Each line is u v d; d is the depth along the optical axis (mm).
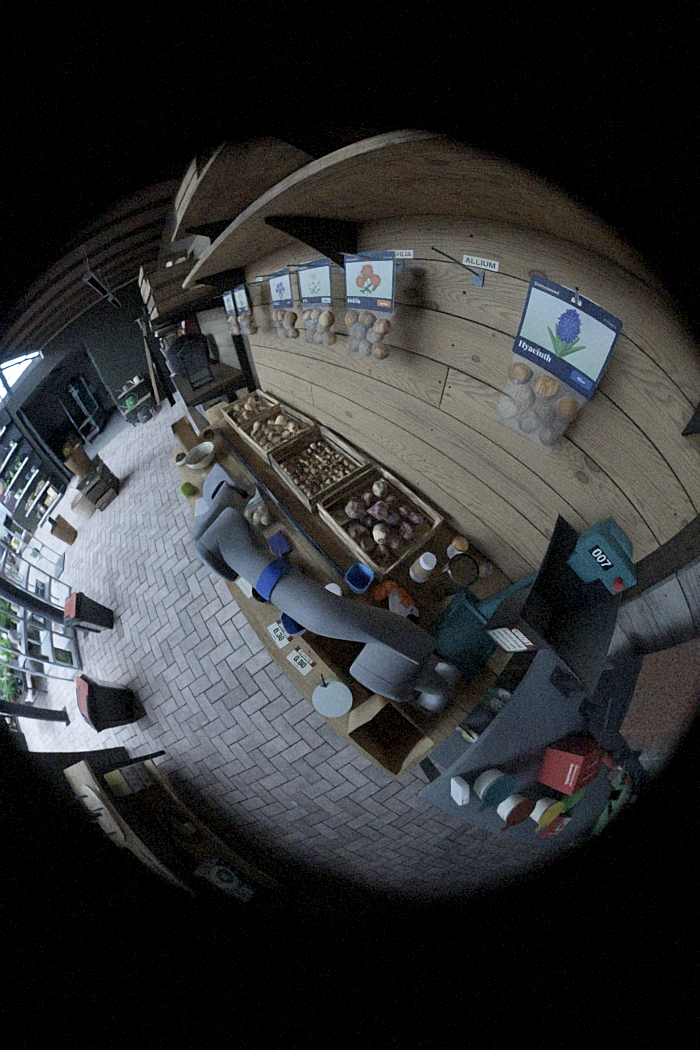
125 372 2503
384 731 437
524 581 394
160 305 533
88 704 476
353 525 710
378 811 638
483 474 508
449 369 397
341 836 496
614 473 214
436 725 433
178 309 625
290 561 707
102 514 1956
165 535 1748
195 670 1165
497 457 445
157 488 2088
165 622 1329
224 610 1412
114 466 2510
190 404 1115
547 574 295
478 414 418
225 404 1504
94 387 3589
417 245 202
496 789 225
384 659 179
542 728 347
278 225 154
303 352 726
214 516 270
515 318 212
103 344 1656
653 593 166
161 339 2410
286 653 561
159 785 440
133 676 1041
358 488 818
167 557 1628
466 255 168
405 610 583
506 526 532
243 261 420
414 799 675
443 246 177
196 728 924
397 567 658
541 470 364
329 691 444
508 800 204
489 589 630
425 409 527
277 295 448
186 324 1353
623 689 138
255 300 657
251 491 431
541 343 166
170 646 1235
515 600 353
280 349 816
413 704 463
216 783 686
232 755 852
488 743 370
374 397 638
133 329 1985
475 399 399
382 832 509
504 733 377
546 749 289
